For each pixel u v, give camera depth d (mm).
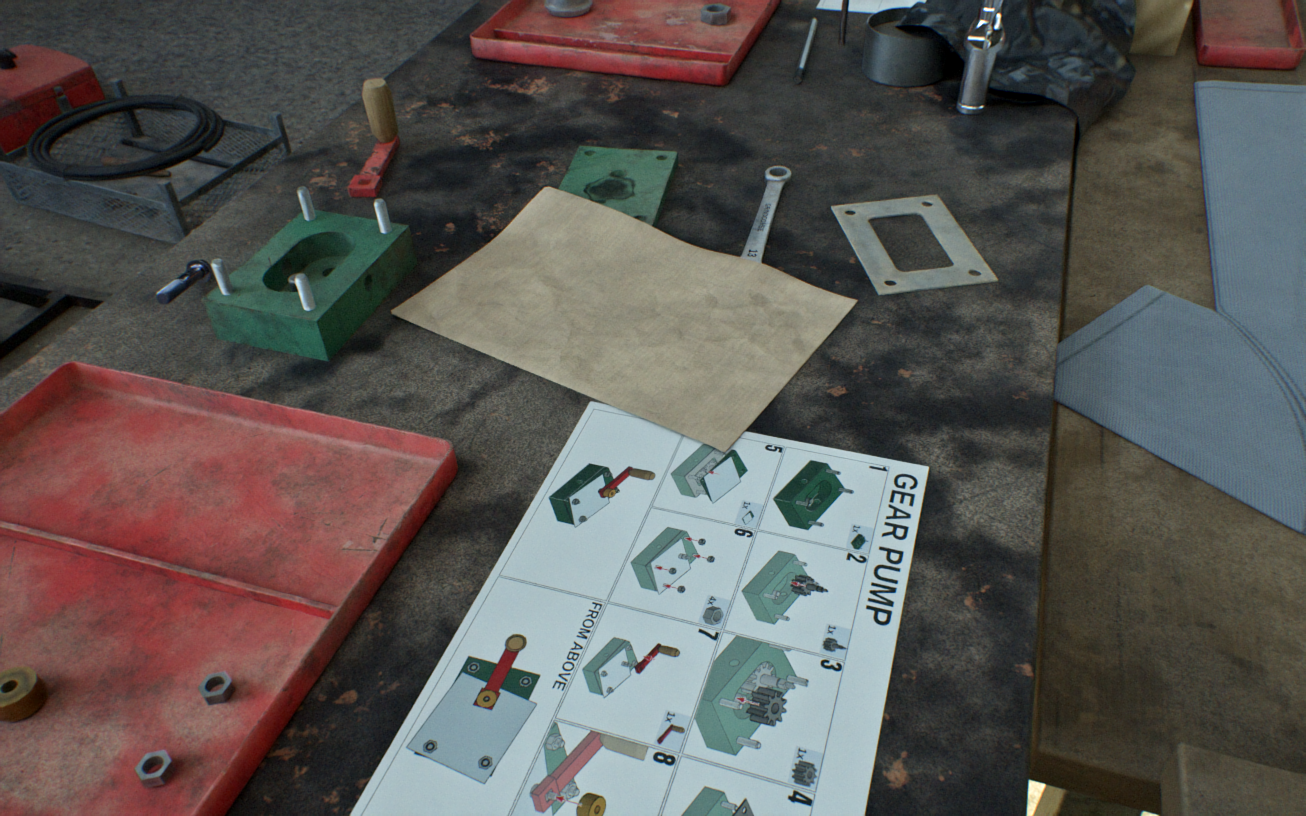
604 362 673
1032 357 666
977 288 725
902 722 470
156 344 702
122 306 736
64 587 542
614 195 817
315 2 3610
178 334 710
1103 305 791
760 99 964
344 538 561
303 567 547
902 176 848
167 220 2397
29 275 2353
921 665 493
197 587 539
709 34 1078
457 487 591
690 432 617
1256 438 670
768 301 716
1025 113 924
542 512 574
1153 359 734
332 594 533
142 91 3084
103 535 568
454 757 463
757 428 622
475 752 464
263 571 546
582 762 459
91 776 461
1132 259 837
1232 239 844
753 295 720
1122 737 519
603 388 652
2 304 2269
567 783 452
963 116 924
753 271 736
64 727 479
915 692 482
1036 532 554
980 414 626
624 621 516
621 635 509
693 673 492
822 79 992
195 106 2683
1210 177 922
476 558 551
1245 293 789
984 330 689
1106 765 508
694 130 921
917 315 704
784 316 705
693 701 480
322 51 3288
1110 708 531
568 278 748
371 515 574
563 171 871
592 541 556
